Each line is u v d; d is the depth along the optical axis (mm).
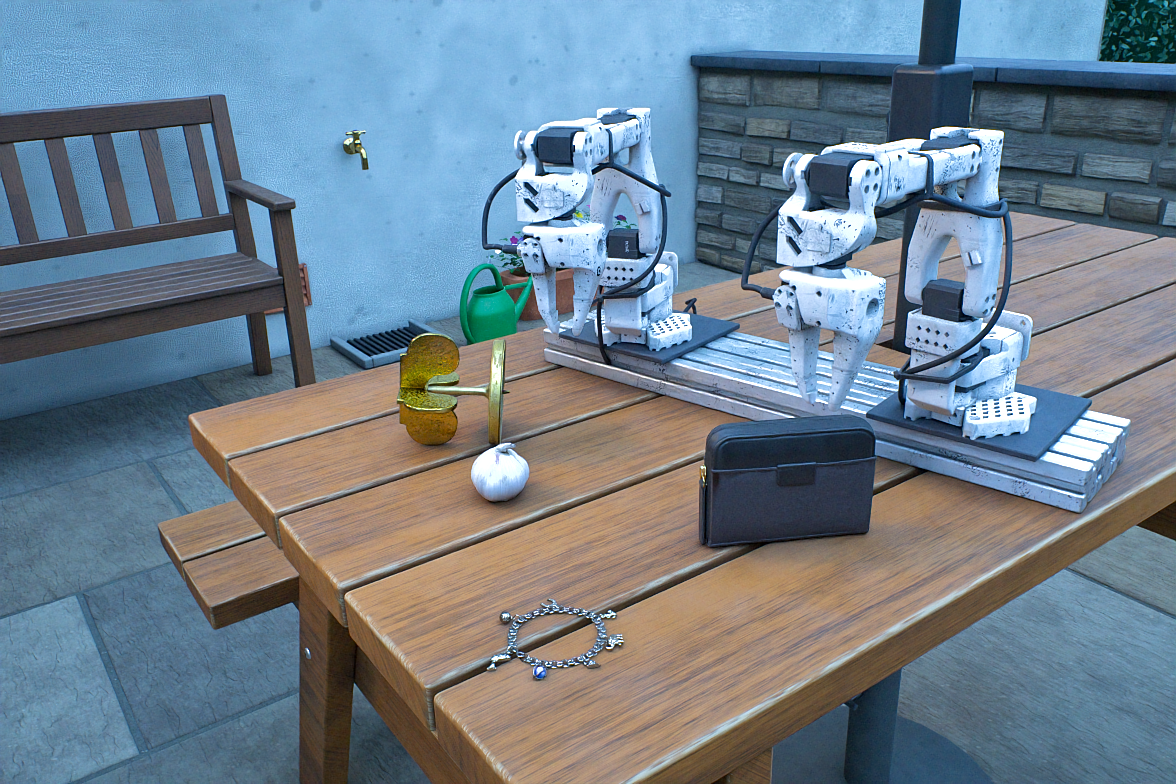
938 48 1024
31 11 2733
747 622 665
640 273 987
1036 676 1721
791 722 610
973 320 783
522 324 3679
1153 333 1174
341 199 3413
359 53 3302
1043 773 1510
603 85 3905
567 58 3774
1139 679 1704
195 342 3264
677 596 696
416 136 3506
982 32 5190
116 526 2336
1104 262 1474
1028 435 815
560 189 815
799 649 635
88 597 2057
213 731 1662
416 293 3690
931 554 736
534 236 829
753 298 1362
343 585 727
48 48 2781
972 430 809
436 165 3584
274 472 903
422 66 3444
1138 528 2170
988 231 739
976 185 731
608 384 1079
